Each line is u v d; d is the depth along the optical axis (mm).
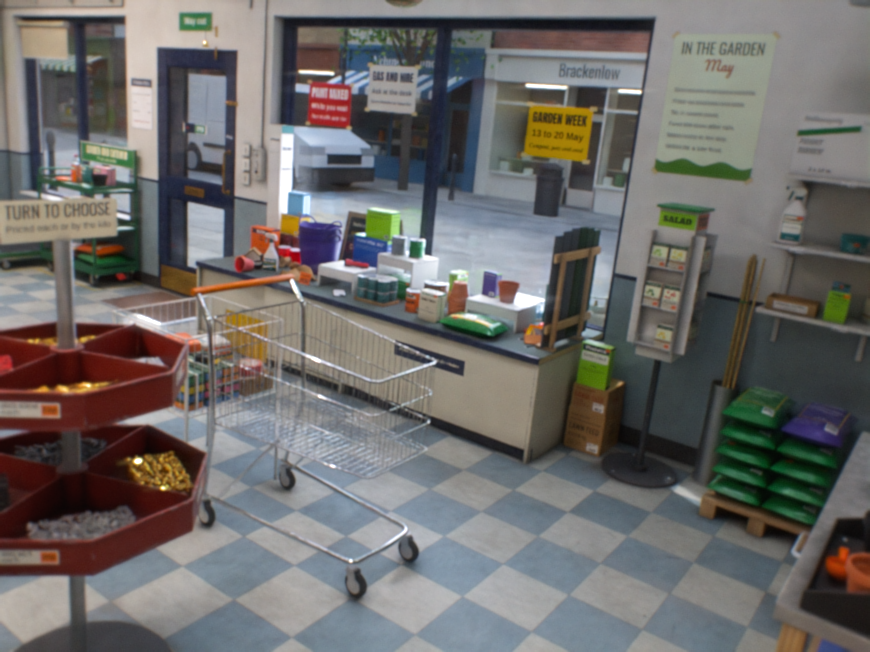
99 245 6825
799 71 3586
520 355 3933
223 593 2763
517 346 4059
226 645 2502
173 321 5970
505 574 3043
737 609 2957
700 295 3834
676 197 4027
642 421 4356
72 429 1758
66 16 7266
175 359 2190
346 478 3709
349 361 4692
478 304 4394
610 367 4121
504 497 3669
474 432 4261
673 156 3999
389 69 5166
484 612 2795
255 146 5876
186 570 2876
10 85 7911
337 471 3772
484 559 3133
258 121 5810
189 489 2146
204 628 2572
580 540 3348
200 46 6058
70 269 1921
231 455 3835
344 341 4689
